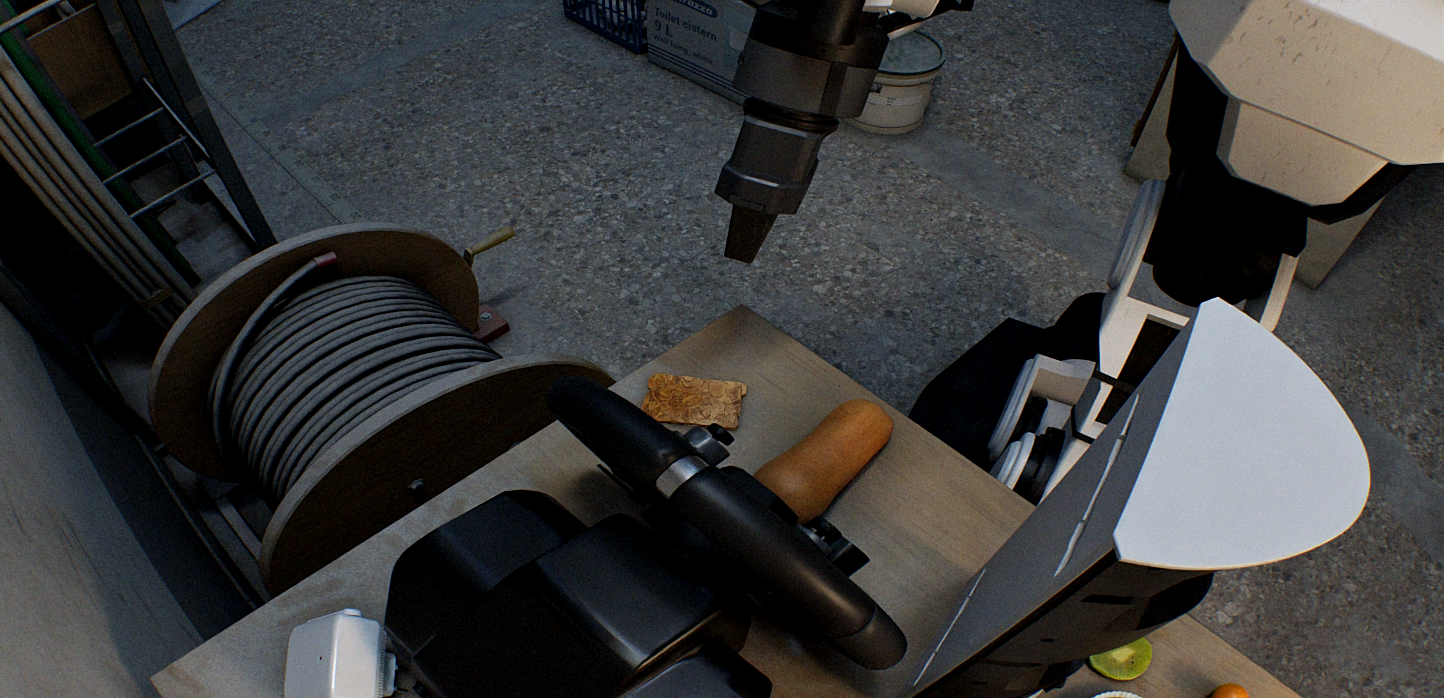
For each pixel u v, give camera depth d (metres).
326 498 0.979
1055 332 1.389
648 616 0.493
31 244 1.665
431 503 0.691
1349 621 1.315
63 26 1.427
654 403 0.748
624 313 1.791
